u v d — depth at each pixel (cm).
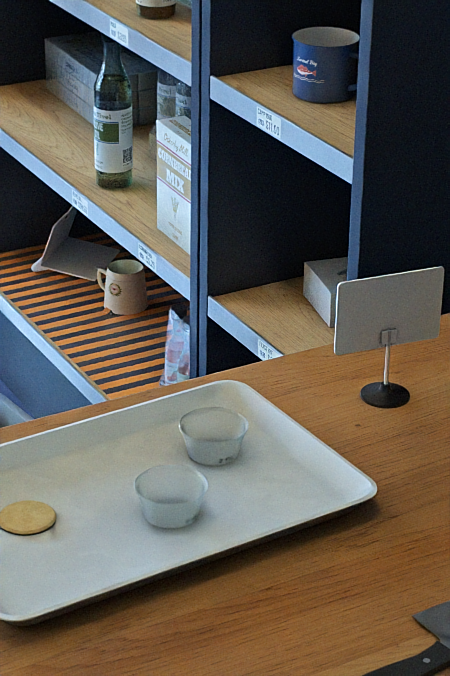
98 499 143.1
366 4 194.5
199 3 230.4
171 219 264.8
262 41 234.4
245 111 225.7
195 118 238.8
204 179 240.5
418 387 162.4
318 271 243.7
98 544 137.1
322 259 256.1
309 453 148.8
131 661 124.3
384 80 198.8
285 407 158.5
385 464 149.6
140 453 150.0
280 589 132.6
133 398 159.7
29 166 300.0
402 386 161.9
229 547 133.9
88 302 327.4
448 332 173.0
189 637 127.0
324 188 250.7
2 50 329.3
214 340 252.1
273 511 141.9
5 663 123.9
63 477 146.2
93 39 325.7
